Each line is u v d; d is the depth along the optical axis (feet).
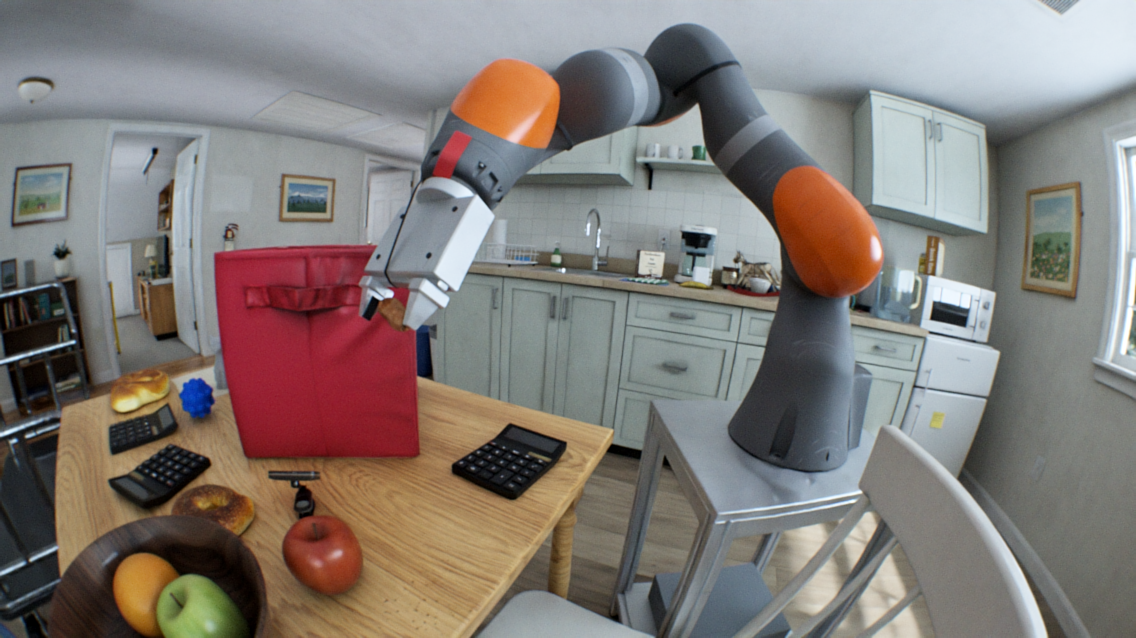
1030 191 3.040
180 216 7.304
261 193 8.901
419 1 3.709
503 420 2.034
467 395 2.315
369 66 5.572
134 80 2.756
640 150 6.880
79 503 0.469
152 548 0.470
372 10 3.717
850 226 1.388
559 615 1.711
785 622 2.079
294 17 3.333
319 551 0.709
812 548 3.795
